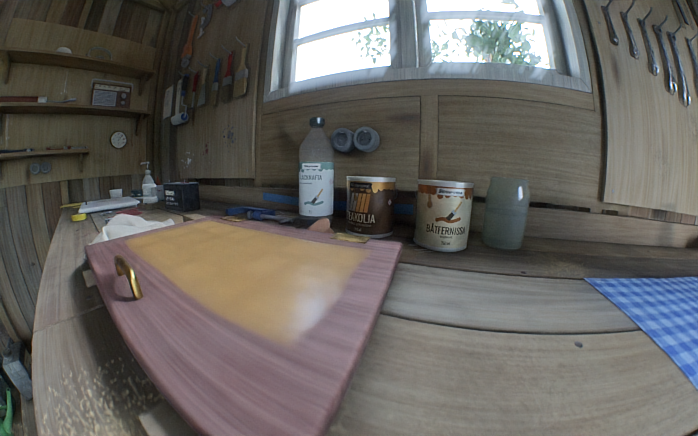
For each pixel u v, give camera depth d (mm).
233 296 133
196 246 218
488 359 112
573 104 314
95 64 569
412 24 452
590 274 191
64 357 54
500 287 205
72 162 621
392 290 217
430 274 251
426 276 247
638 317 84
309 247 242
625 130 246
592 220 315
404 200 502
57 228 276
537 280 207
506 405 74
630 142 244
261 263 191
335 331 109
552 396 67
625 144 252
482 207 430
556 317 135
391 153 518
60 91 463
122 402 54
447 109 447
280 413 58
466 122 435
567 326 119
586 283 173
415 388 99
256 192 691
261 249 229
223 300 127
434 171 483
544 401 66
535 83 349
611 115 260
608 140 276
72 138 598
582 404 51
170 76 1019
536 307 157
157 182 822
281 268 184
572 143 333
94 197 798
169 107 1034
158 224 309
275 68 638
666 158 184
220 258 193
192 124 831
